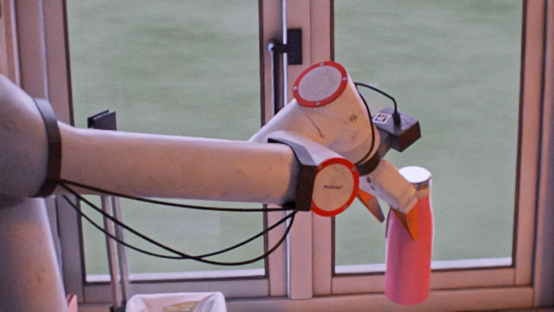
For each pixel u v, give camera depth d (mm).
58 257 2221
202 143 1559
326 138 1739
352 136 1769
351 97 1737
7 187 1464
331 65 1753
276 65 2093
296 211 1616
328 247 2258
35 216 1603
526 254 2287
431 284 2295
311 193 1612
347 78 1727
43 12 2084
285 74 2161
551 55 2151
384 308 2292
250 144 1600
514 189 2248
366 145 1793
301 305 2279
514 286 2305
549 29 2136
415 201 1866
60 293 1664
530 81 2177
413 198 1860
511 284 2306
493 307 2305
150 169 1506
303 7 2098
